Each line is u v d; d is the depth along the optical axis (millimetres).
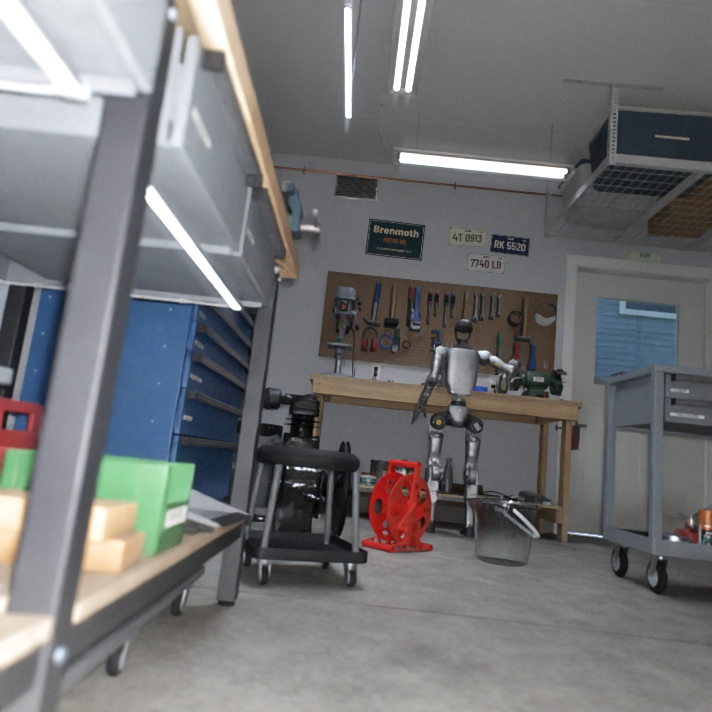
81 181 832
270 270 1387
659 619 1866
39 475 555
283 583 1786
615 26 3199
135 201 613
